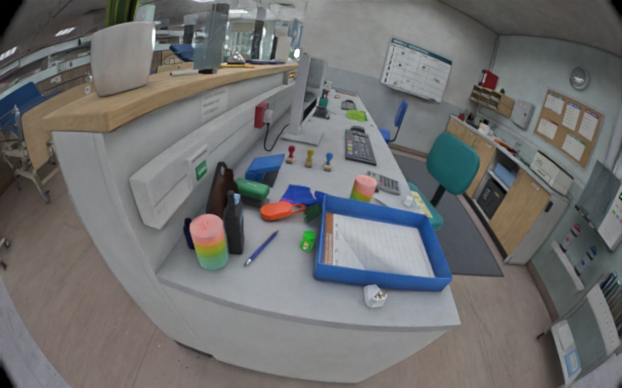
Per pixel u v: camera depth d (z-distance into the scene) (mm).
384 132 2424
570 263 1037
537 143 1681
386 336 419
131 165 270
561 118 1236
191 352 784
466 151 1037
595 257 728
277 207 590
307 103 907
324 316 389
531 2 745
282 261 481
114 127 198
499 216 1861
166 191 330
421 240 610
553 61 1145
